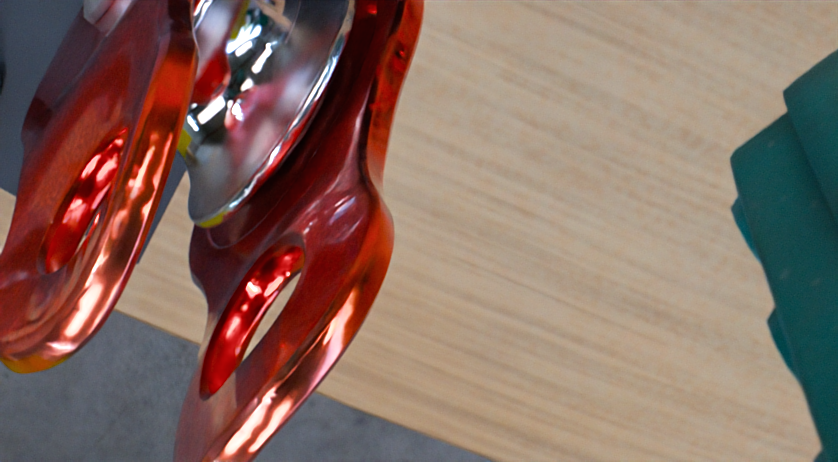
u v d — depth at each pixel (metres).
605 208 0.399
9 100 0.205
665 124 0.392
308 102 0.167
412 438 1.468
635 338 0.417
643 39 0.382
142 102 0.131
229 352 0.150
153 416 1.415
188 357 1.394
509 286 0.404
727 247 0.410
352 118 0.163
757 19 0.385
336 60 0.170
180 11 0.144
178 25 0.140
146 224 0.124
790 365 0.056
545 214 0.397
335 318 0.133
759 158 0.063
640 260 0.407
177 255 0.386
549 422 0.424
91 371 1.385
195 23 0.161
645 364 0.421
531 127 0.387
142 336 1.378
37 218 0.144
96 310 0.124
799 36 0.388
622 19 0.379
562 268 0.404
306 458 1.459
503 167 0.390
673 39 0.383
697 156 0.397
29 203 0.147
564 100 0.385
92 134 0.146
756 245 0.059
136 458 1.431
